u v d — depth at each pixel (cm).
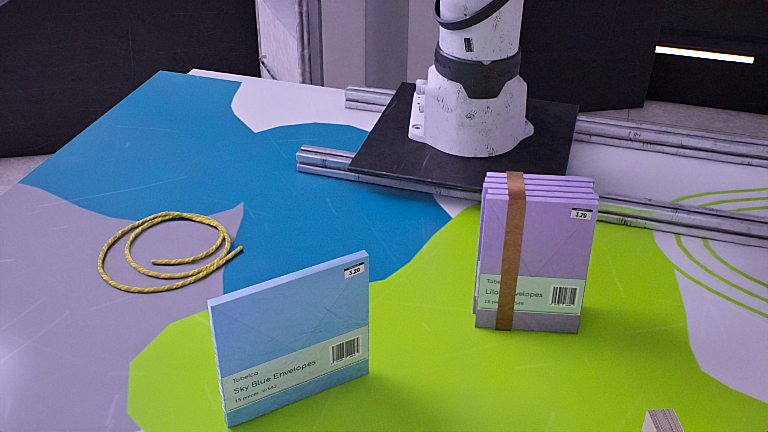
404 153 115.2
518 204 82.4
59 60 257.2
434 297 94.5
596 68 295.0
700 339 89.0
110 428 77.7
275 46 228.8
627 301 94.2
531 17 279.0
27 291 94.6
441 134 115.2
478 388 82.6
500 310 88.6
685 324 91.0
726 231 104.0
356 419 79.0
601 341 88.6
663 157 122.3
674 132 122.9
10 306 92.4
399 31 200.1
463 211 109.6
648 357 86.6
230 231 105.1
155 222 106.1
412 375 84.0
